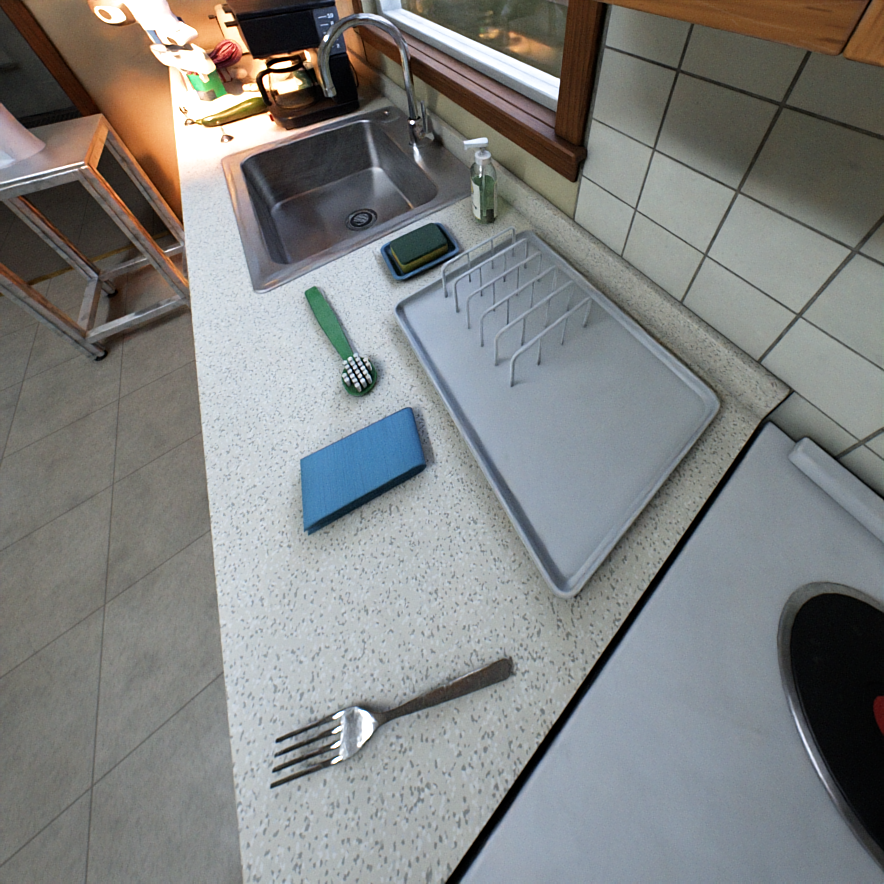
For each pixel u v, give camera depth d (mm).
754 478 438
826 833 273
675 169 473
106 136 1368
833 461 425
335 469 436
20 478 1180
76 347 1402
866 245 340
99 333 1425
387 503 427
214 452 469
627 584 375
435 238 706
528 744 306
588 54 507
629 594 370
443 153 995
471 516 418
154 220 2115
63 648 911
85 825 737
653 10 101
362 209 1075
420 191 995
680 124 445
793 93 343
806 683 320
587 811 281
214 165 970
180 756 794
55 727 824
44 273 1826
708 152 430
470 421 488
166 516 1103
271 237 861
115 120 1634
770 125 369
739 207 424
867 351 371
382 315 618
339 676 333
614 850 269
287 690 328
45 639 923
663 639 345
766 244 414
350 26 772
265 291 656
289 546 400
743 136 392
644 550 394
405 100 1135
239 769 299
